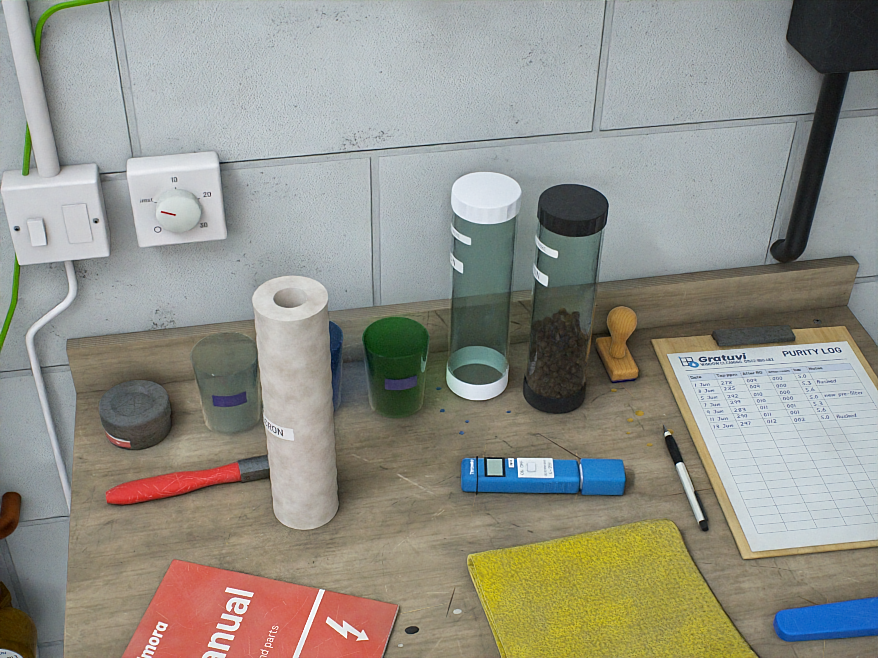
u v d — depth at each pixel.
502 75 1.130
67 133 1.079
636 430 1.211
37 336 1.211
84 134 1.083
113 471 1.154
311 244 1.207
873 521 1.110
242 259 1.202
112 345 1.212
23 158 1.072
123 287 1.195
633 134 1.201
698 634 0.998
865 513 1.118
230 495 1.132
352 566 1.066
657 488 1.148
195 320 1.238
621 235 1.278
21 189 1.066
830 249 1.350
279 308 0.958
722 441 1.193
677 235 1.294
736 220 1.297
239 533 1.094
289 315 0.951
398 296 1.271
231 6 1.036
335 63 1.089
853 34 1.084
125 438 1.166
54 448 1.288
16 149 1.079
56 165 1.077
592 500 1.134
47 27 1.014
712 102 1.195
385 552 1.080
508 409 1.233
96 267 1.174
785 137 1.240
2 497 1.331
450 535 1.097
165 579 1.043
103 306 1.204
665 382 1.271
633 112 1.185
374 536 1.094
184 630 1.000
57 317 1.201
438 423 1.215
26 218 1.085
